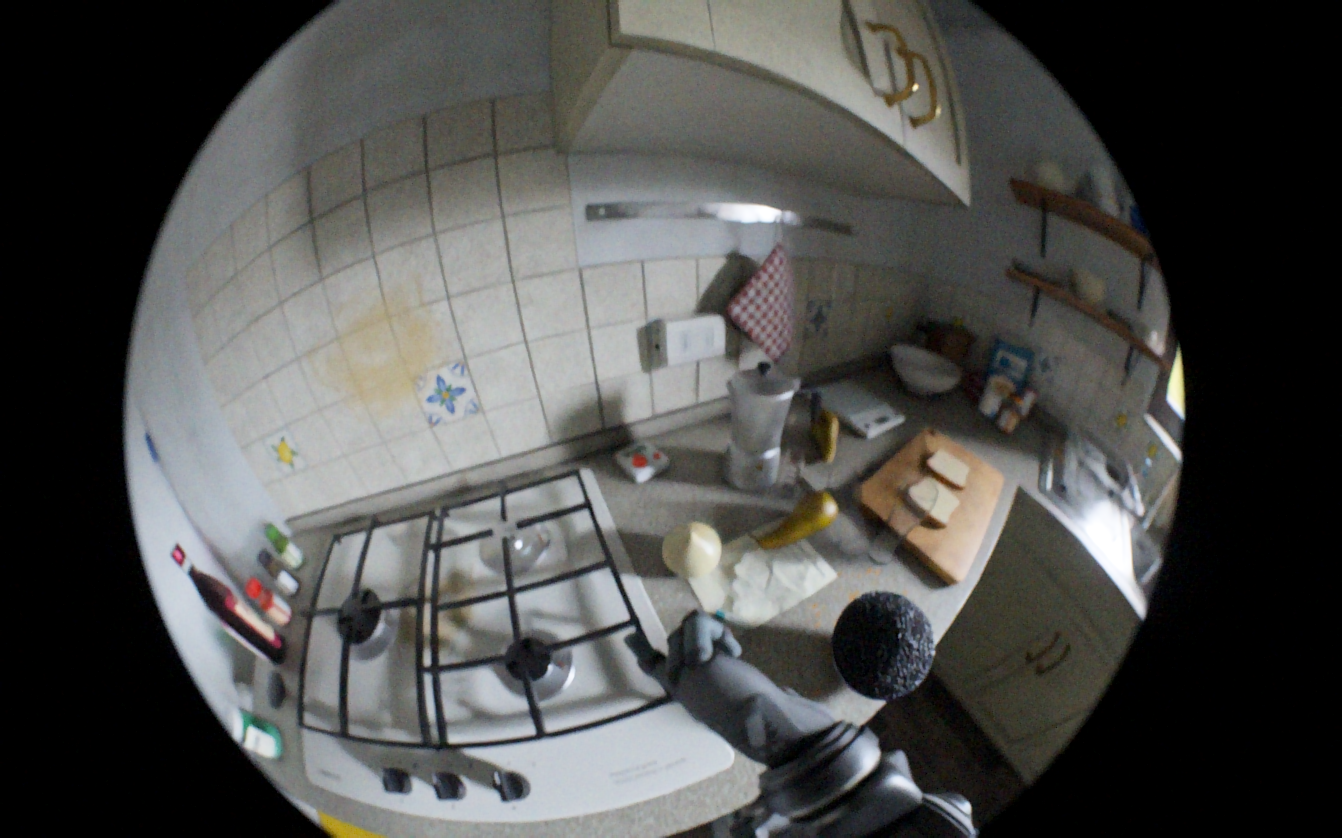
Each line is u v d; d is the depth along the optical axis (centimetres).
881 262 69.2
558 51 18.6
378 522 39.4
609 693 23.7
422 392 41.2
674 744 18.7
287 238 18.3
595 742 18.9
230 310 15.2
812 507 37.4
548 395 51.3
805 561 36.1
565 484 52.0
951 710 43.1
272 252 17.4
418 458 45.6
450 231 32.3
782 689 11.3
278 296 21.5
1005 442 48.1
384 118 17.9
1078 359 32.4
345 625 21.3
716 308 56.1
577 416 55.3
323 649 19.1
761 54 11.3
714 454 57.3
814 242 57.4
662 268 47.9
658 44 10.2
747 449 45.1
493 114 25.5
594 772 15.9
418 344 37.7
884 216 61.2
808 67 12.4
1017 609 32.4
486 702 21.2
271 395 26.3
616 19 8.0
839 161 32.1
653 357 55.7
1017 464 40.9
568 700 22.8
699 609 17.3
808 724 8.7
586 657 27.3
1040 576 27.7
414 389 40.7
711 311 55.6
